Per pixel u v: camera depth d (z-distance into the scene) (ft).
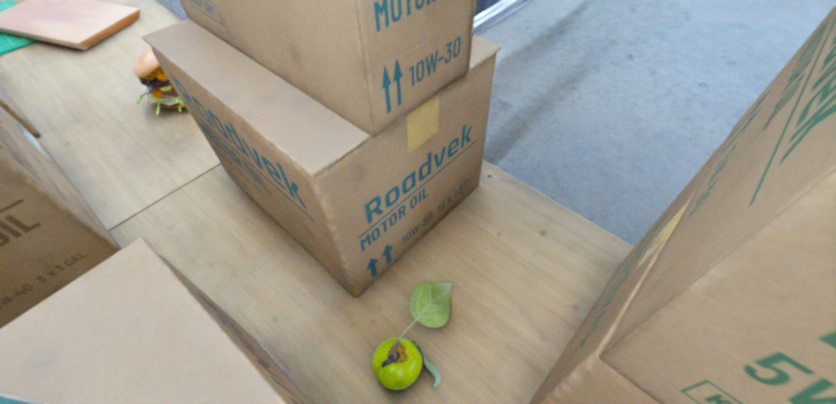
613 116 3.648
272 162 1.215
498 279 1.704
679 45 4.419
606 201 3.014
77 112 2.441
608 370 0.735
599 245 1.810
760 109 0.859
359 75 0.948
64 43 2.859
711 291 0.452
